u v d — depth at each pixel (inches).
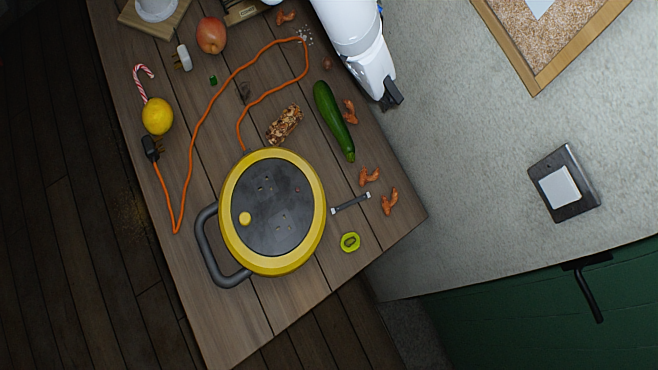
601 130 14.54
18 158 59.10
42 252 55.56
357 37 15.79
